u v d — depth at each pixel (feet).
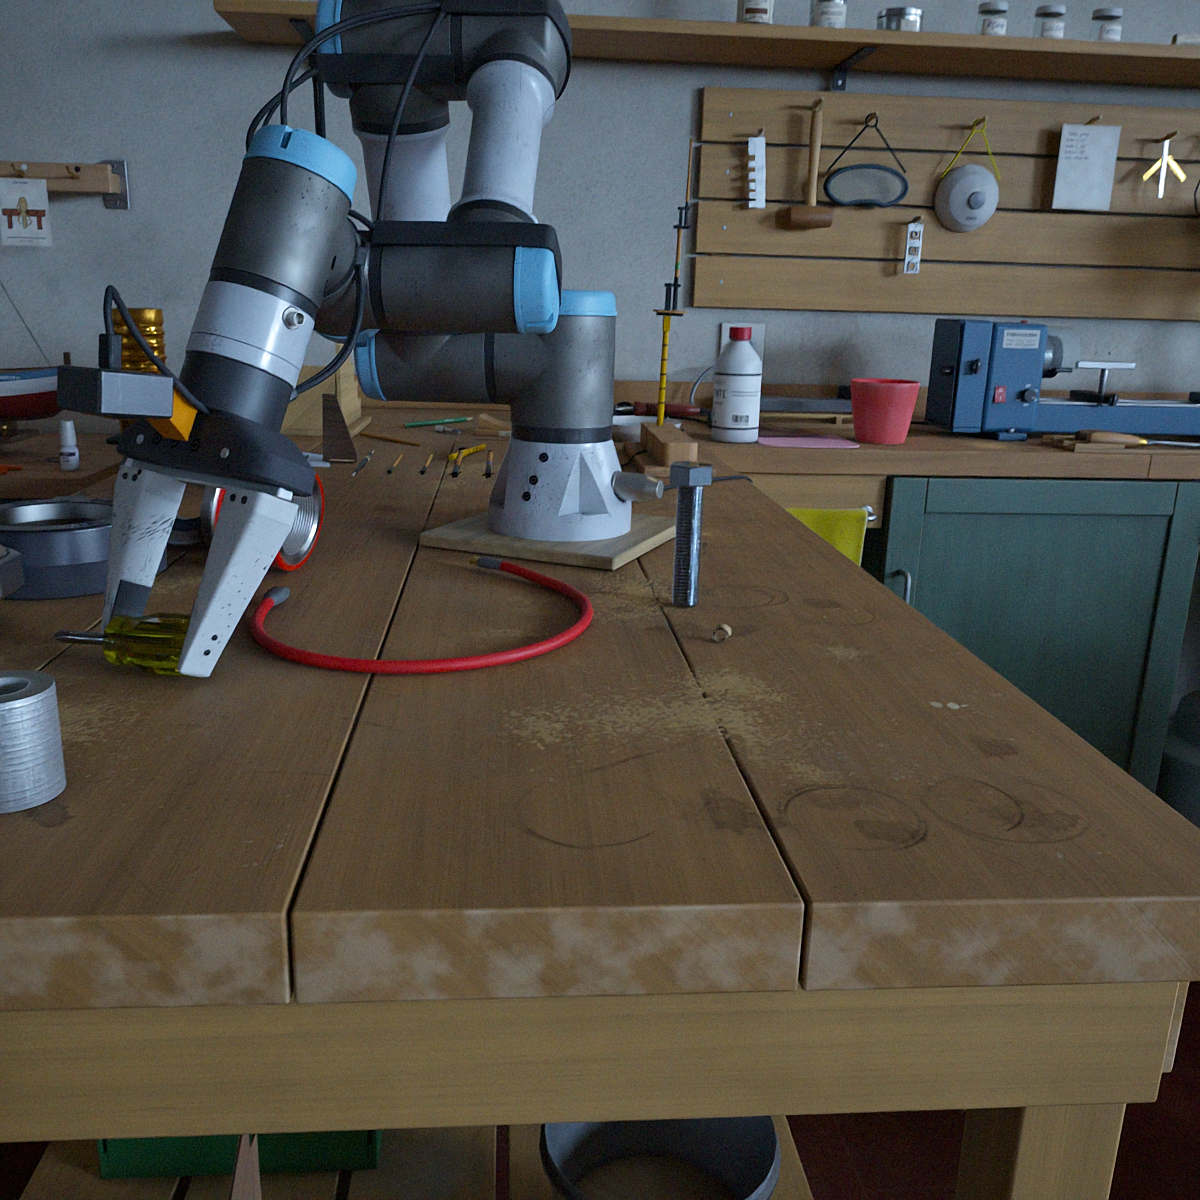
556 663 2.147
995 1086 1.498
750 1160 3.077
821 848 1.449
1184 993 1.554
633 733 1.814
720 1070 1.456
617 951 1.312
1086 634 5.827
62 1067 1.376
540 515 3.024
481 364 2.989
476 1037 1.412
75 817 1.475
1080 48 5.875
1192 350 7.107
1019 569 5.697
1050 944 1.358
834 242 6.681
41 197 5.904
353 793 1.569
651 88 6.426
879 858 1.427
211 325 1.983
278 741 1.741
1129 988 1.472
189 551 2.967
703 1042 1.442
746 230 6.621
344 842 1.429
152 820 1.473
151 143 6.294
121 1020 1.365
